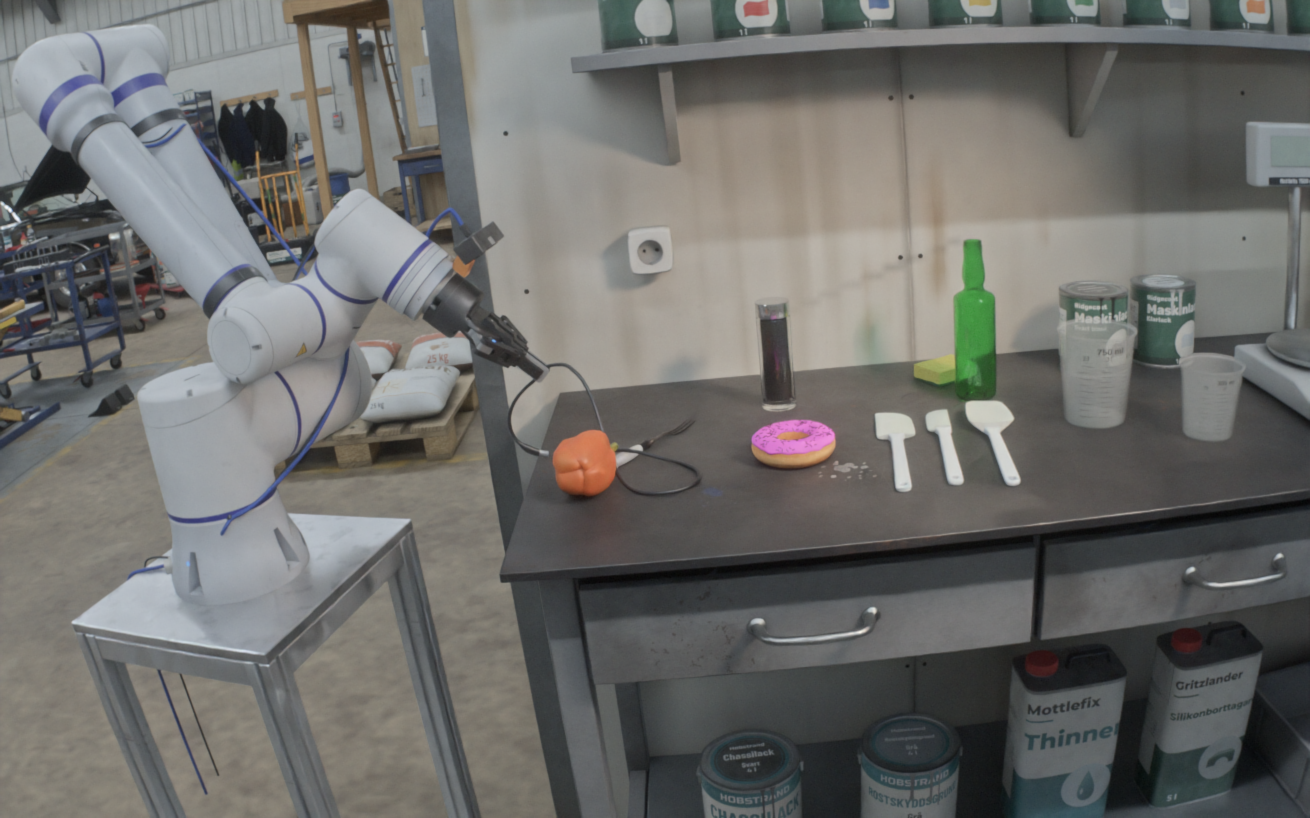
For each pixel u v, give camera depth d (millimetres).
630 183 1548
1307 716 1651
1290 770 1480
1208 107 1478
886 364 1629
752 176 1542
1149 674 1840
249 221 12330
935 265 1583
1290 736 1473
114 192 1231
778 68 1485
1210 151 1503
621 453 1338
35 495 4123
